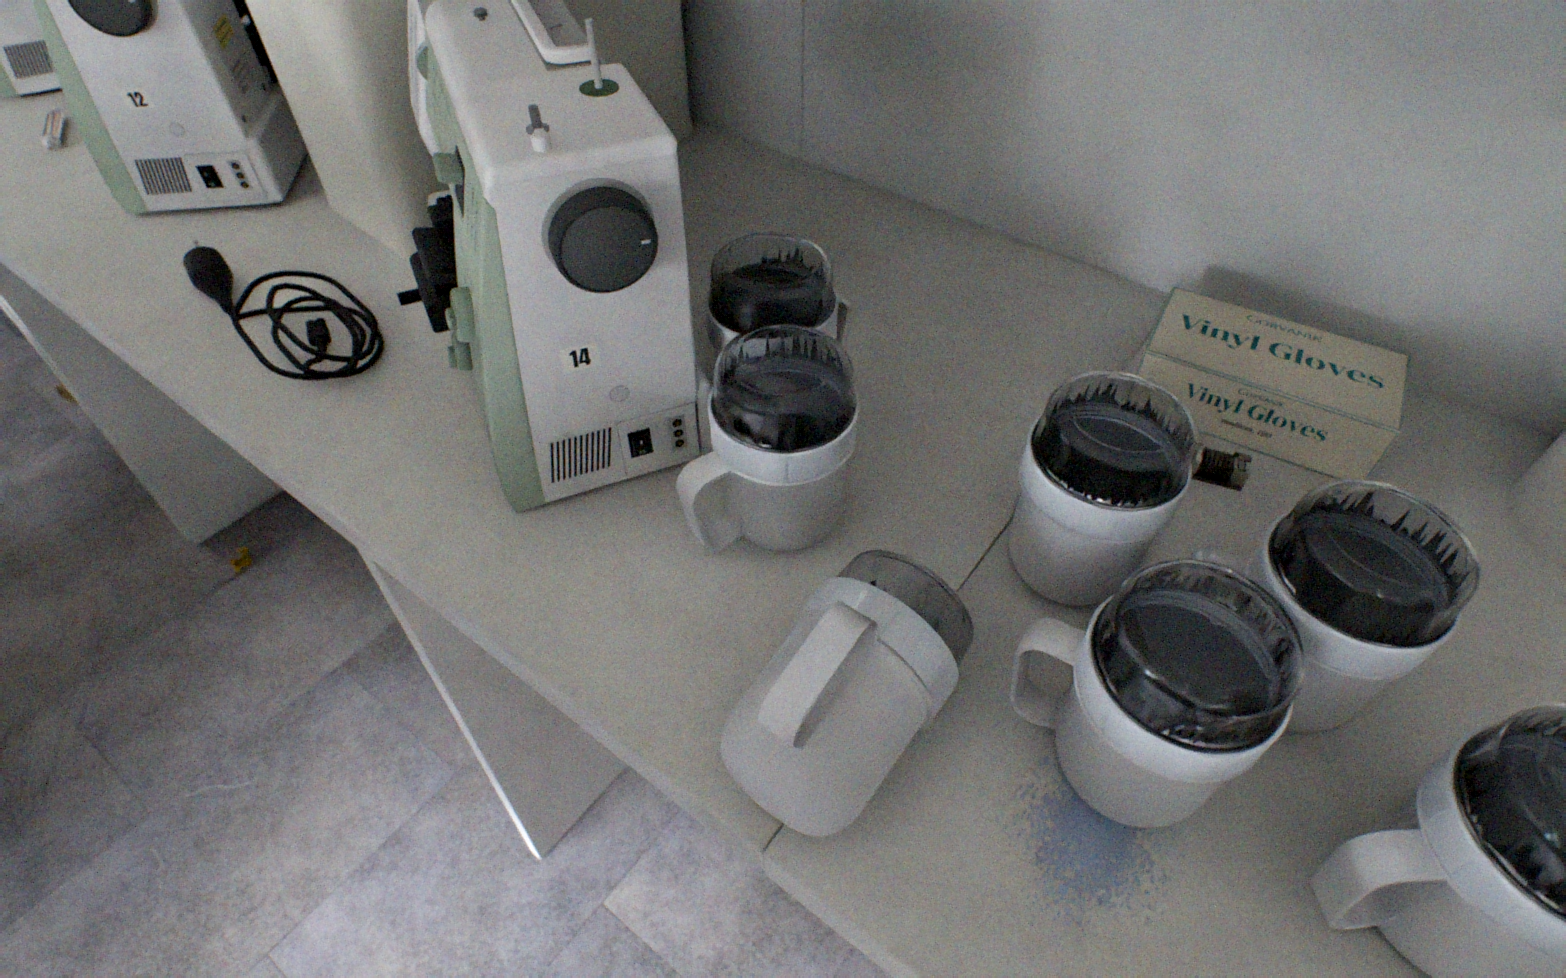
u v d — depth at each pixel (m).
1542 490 0.664
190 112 0.904
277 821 1.244
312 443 0.734
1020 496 0.606
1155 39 0.770
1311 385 0.705
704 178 1.060
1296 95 0.730
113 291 0.881
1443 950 0.433
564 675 0.585
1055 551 0.580
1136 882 0.498
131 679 1.397
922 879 0.497
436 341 0.832
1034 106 0.872
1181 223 0.852
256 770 1.296
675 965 1.123
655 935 1.147
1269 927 0.482
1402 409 0.686
